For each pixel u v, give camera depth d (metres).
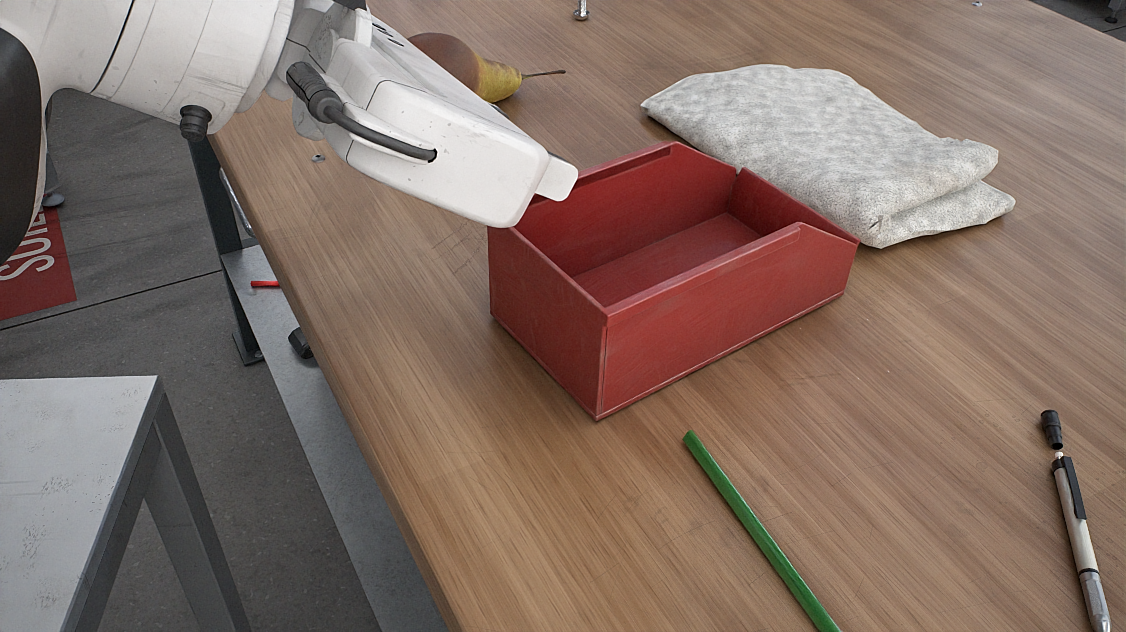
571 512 0.438
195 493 0.787
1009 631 0.395
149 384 0.703
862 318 0.551
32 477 0.633
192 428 1.619
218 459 1.567
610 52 0.825
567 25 0.868
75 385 0.701
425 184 0.335
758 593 0.406
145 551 1.424
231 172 0.667
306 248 0.592
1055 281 0.583
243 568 1.405
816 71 0.752
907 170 0.604
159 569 1.400
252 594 1.371
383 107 0.323
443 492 0.445
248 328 1.728
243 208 0.667
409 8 0.891
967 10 0.917
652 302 0.444
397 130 0.320
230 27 0.331
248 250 1.619
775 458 0.466
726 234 0.604
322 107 0.313
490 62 0.719
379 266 0.580
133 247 2.017
